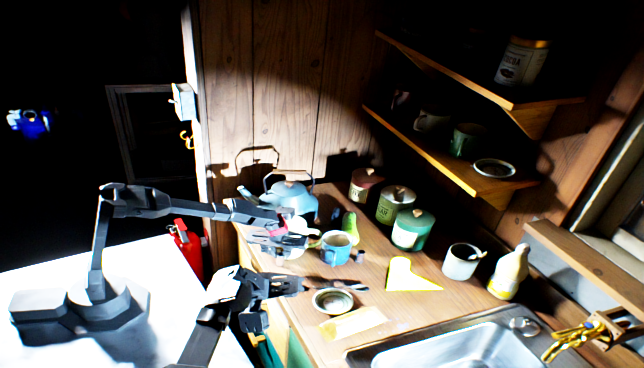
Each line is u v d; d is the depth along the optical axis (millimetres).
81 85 4275
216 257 1942
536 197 1303
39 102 3953
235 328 2225
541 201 1291
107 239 2660
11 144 3397
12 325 1236
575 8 1072
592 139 1094
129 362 1171
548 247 1202
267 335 1773
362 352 1187
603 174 1113
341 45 1482
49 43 5074
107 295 1241
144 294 1338
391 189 1578
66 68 4563
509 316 1314
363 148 1815
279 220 1294
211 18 1287
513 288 1327
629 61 979
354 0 1396
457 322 1283
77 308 1228
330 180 1870
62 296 1261
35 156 3113
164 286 1378
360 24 1456
